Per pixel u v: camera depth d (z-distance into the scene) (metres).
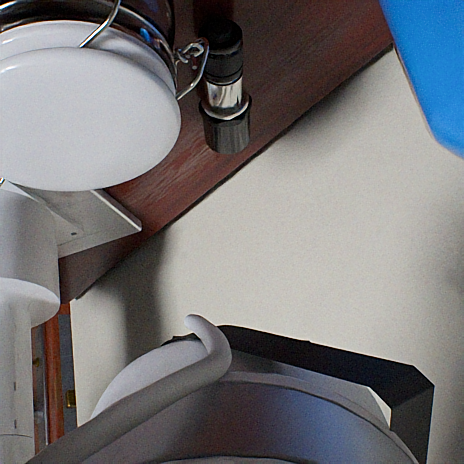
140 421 0.086
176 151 0.460
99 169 0.278
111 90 0.234
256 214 0.494
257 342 0.141
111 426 0.082
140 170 0.288
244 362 0.135
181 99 0.407
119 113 0.245
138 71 0.233
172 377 0.092
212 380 0.097
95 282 0.686
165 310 0.571
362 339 0.394
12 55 0.228
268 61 0.388
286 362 0.125
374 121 0.416
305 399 0.098
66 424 0.712
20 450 0.386
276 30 0.365
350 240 0.415
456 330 0.345
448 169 0.366
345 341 0.404
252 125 0.447
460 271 0.349
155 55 0.249
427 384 0.113
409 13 0.291
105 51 0.226
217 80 0.357
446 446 0.338
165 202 0.526
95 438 0.080
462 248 0.351
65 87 0.228
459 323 0.344
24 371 0.415
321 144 0.451
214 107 0.380
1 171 0.269
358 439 0.093
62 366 0.742
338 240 0.423
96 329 0.667
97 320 0.668
